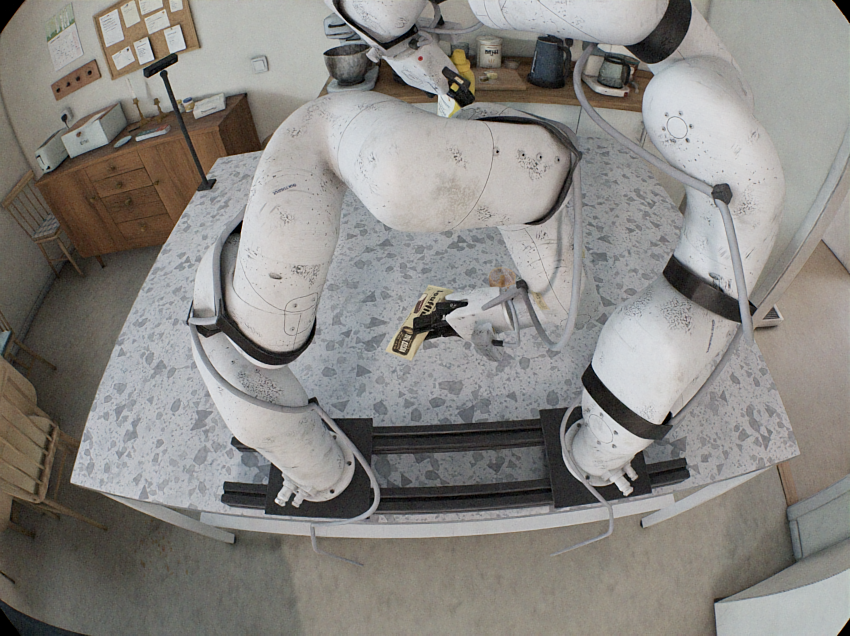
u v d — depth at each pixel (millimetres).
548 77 1533
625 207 1119
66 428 1559
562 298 469
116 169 1676
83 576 1105
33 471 975
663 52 243
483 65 1695
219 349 409
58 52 1301
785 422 666
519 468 671
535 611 1140
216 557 1258
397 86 1592
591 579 1190
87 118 1642
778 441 642
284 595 1188
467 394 765
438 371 799
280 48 1680
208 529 1133
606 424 373
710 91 187
